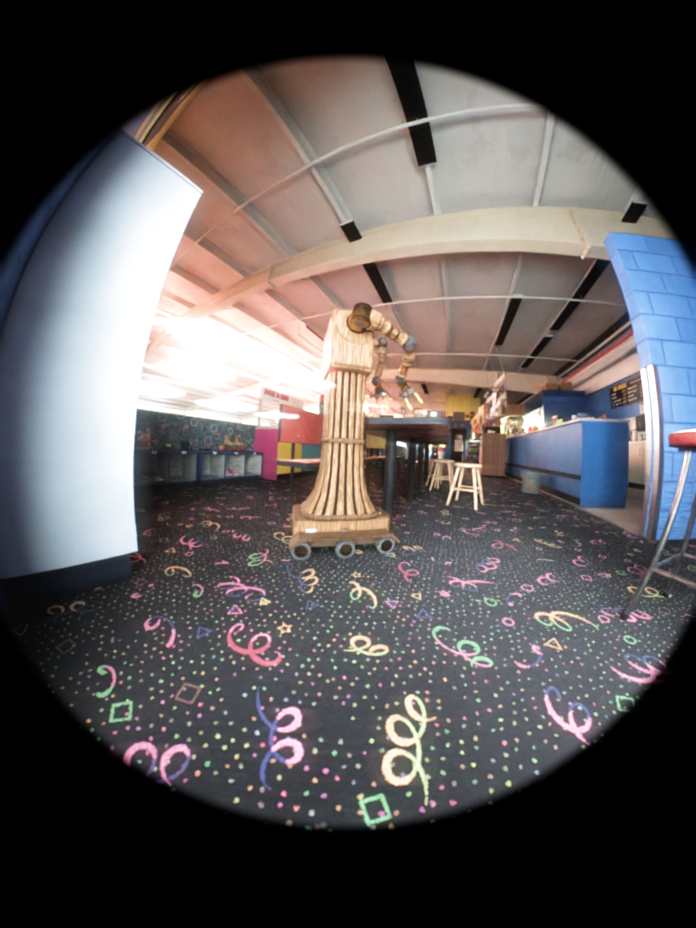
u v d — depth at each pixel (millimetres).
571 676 274
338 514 1050
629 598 436
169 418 2320
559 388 5439
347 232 2888
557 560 837
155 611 481
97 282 442
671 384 733
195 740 188
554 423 2635
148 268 583
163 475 2062
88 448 494
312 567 916
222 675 345
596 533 1060
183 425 2494
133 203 447
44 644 210
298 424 1705
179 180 557
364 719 281
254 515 1575
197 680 314
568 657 328
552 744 151
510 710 250
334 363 1051
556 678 285
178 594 588
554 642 391
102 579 501
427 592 735
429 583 796
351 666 419
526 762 139
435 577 839
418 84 762
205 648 408
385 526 1124
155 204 518
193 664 352
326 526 1047
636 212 1001
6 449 278
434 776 160
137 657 314
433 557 1027
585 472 1751
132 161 365
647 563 581
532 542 1094
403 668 408
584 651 325
